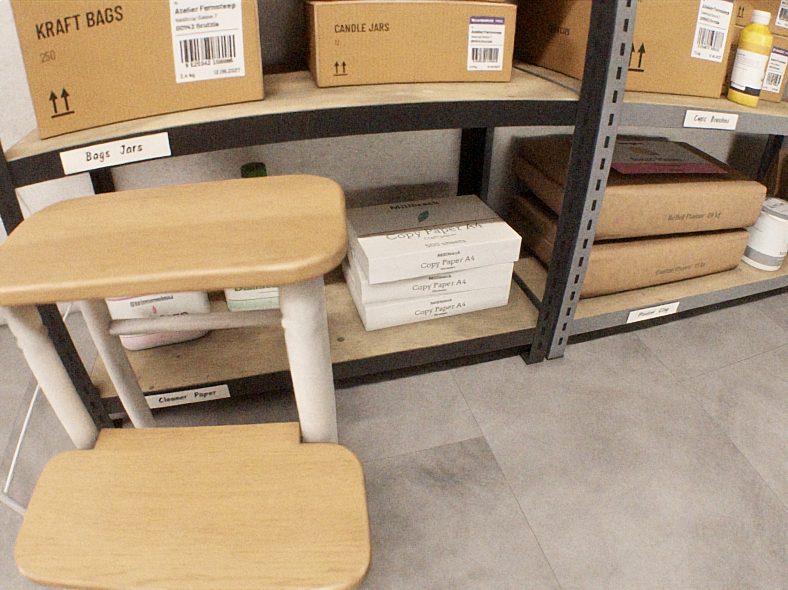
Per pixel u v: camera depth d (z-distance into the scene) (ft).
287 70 2.840
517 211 3.888
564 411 2.933
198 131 1.895
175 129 1.861
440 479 2.547
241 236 1.428
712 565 2.006
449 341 2.976
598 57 2.136
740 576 1.928
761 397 2.942
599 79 2.207
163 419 2.836
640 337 3.513
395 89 2.285
